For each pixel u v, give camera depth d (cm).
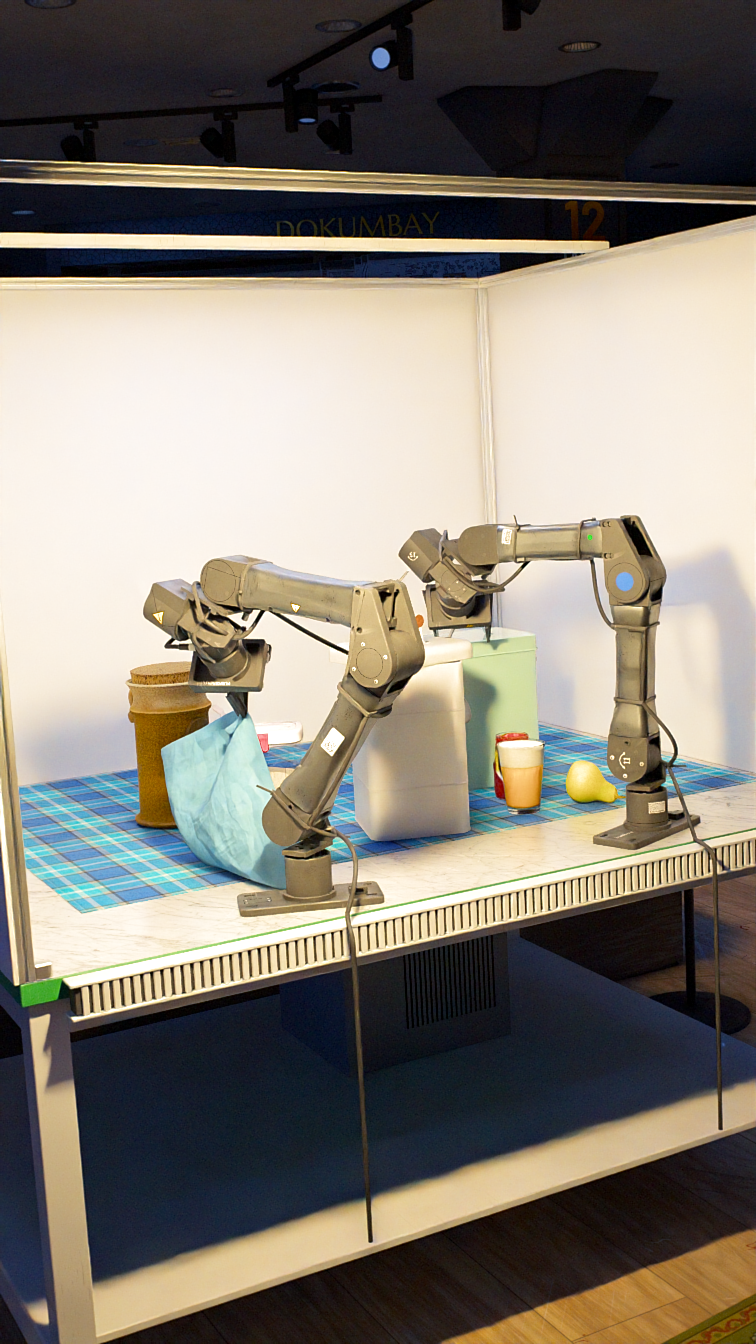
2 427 273.0
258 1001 301.5
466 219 1092.4
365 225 1093.9
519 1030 279.6
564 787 256.0
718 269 252.6
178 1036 285.7
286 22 611.4
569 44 669.1
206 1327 231.7
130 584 287.4
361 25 621.0
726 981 363.3
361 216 1094.2
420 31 635.9
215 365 290.6
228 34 624.3
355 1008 187.8
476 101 743.2
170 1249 209.4
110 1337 190.6
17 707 279.7
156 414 286.2
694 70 733.0
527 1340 223.8
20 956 174.0
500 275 306.2
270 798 196.8
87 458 280.9
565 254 758.2
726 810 235.3
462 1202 217.9
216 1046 279.9
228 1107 253.6
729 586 259.4
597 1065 262.3
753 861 221.0
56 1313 182.0
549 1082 256.5
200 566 293.6
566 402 294.8
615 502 284.8
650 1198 263.0
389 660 182.8
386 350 307.3
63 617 282.0
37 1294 199.9
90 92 710.5
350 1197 221.1
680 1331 224.0
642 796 221.2
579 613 299.3
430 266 1110.7
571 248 273.6
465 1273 242.7
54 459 278.0
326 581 188.9
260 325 294.0
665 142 914.9
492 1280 240.2
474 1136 238.2
